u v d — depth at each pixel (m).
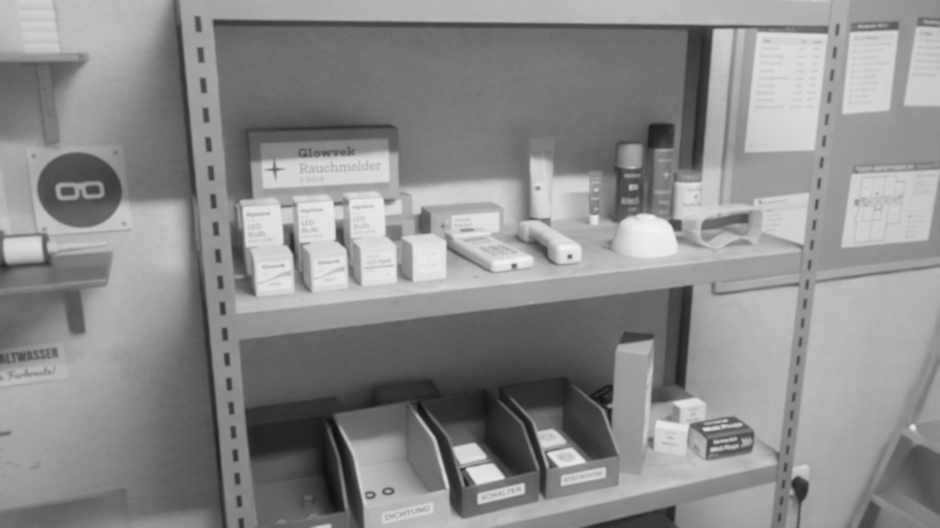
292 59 1.442
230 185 1.459
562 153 1.682
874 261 2.065
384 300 1.192
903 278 2.135
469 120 1.591
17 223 1.351
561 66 1.632
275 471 1.493
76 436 1.474
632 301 1.841
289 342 1.574
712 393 1.998
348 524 1.309
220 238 1.083
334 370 1.622
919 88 1.971
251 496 1.194
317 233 1.302
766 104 1.821
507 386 1.627
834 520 2.281
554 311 1.773
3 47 1.164
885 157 1.989
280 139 1.368
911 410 2.280
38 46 1.183
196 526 1.601
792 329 2.039
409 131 1.553
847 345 2.123
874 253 2.058
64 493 1.492
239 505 1.189
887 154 1.989
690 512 2.073
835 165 1.939
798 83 1.838
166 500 1.566
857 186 1.979
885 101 1.943
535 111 1.636
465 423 1.613
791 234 1.942
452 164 1.601
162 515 1.570
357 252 1.245
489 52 1.570
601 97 1.682
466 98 1.577
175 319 1.484
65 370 1.434
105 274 1.264
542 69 1.619
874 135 1.958
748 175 1.854
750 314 1.977
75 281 1.226
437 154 1.585
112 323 1.446
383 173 1.441
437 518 1.372
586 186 1.722
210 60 1.022
